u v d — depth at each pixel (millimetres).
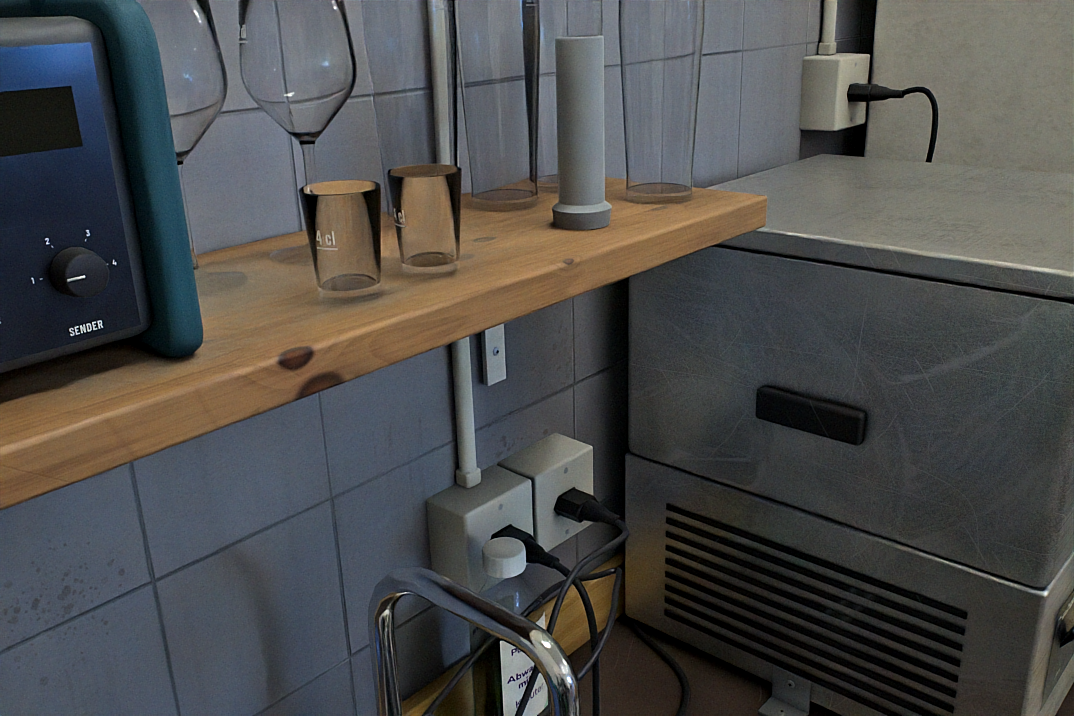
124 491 647
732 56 1086
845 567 884
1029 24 1114
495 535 869
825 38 1217
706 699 984
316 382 471
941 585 825
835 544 884
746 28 1095
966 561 804
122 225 422
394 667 720
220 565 717
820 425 846
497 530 873
